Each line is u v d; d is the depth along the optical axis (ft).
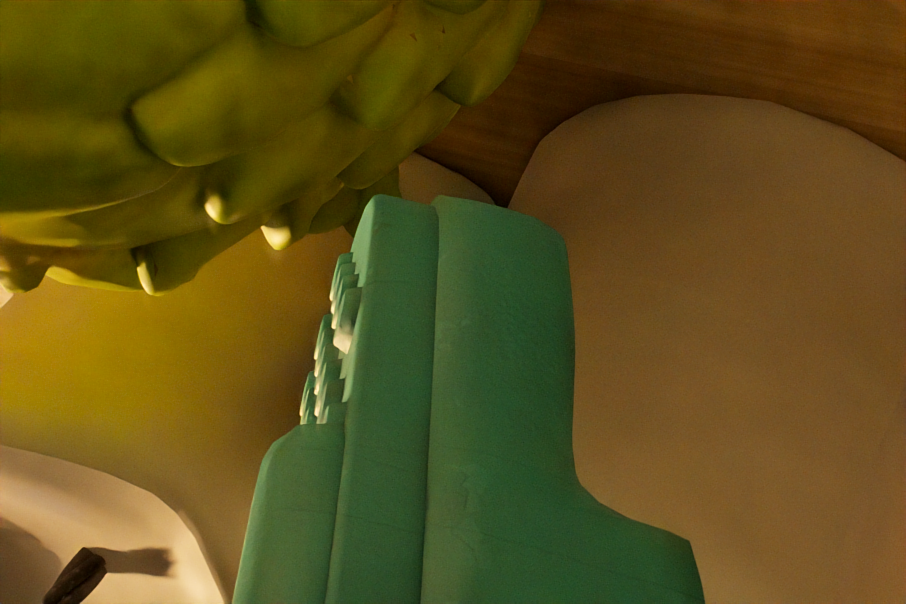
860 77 0.556
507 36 0.458
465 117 0.669
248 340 0.615
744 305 0.505
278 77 0.388
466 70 0.453
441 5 0.410
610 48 0.604
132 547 0.618
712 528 0.430
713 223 0.533
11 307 0.638
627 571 0.170
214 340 0.611
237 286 0.633
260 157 0.412
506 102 0.651
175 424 0.577
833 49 0.554
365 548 0.165
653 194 0.553
